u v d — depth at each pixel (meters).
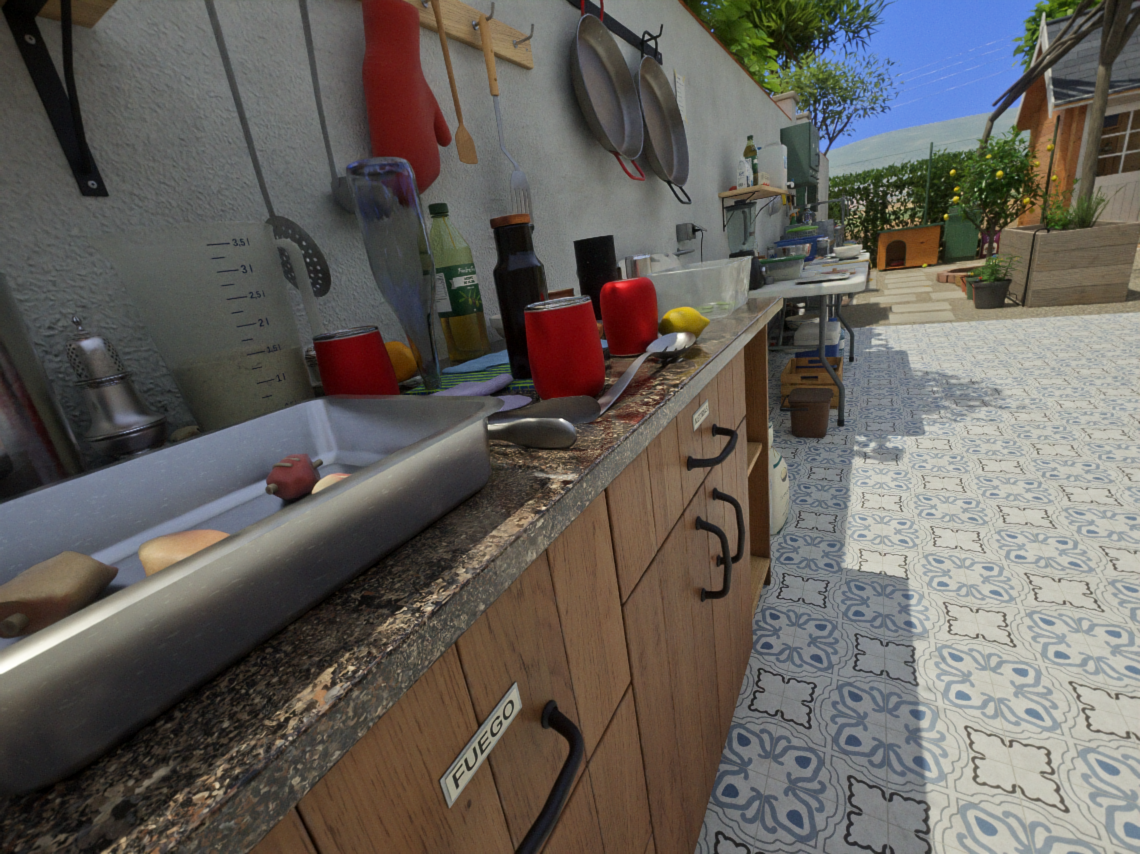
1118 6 4.477
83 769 0.192
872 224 9.286
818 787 0.931
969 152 8.397
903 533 1.617
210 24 0.663
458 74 1.054
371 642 0.236
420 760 0.271
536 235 1.324
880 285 7.061
